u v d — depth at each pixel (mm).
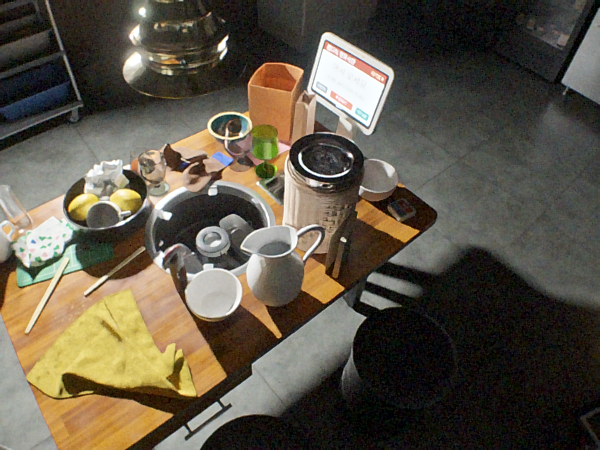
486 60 3512
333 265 1151
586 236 2239
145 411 870
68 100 2544
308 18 3083
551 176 2555
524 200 2394
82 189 1232
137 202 1189
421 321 1355
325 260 1160
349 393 1420
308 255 989
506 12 3317
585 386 1669
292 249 899
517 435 1533
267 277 940
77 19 2611
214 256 1243
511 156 2655
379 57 3388
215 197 1368
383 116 2840
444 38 3730
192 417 982
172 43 702
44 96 2418
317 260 1159
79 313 1008
